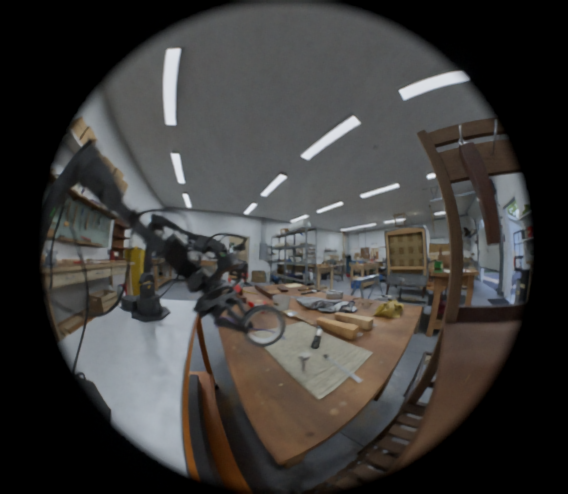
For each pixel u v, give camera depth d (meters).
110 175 0.070
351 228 8.006
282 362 0.309
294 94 1.049
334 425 0.098
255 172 2.921
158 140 1.297
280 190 3.869
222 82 0.750
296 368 0.283
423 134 0.181
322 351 0.357
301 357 0.274
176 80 0.445
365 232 8.829
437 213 3.604
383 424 0.222
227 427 0.309
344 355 0.319
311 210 5.527
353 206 4.761
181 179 2.613
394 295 1.753
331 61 0.511
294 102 1.179
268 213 6.016
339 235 9.604
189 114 1.080
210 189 3.541
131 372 0.088
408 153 1.600
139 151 1.287
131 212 0.135
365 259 8.488
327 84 0.844
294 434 0.089
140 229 0.160
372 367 0.240
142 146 1.220
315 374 0.254
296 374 0.259
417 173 2.042
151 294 0.421
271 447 0.059
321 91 0.963
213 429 0.205
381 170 2.390
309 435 0.084
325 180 3.207
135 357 0.138
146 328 0.282
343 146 1.948
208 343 1.269
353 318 0.521
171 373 0.160
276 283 4.717
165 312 0.443
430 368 0.135
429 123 0.758
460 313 0.146
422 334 1.040
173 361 0.202
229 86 0.835
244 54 0.431
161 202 3.755
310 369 0.276
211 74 0.588
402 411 0.118
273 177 3.166
